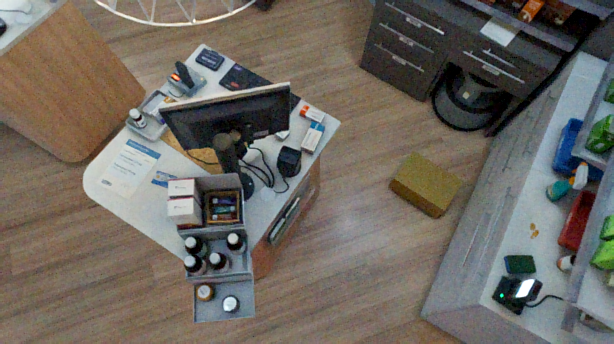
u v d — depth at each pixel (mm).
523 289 1529
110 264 2531
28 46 1994
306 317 2433
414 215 2669
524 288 1526
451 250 2427
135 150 1699
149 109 1733
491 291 1656
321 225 2635
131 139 1718
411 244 2600
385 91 3010
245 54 3113
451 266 2261
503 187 2096
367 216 2662
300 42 3161
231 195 1450
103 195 1628
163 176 1659
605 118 1624
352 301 2469
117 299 2458
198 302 1586
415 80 2814
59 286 2483
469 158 2823
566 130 1847
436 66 2599
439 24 2337
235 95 1268
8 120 2252
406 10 2397
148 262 2538
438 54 2512
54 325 2407
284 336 2394
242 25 3211
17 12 1941
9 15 1933
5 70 1964
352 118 2925
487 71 2397
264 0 3140
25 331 2397
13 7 1950
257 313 2437
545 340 1606
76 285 2486
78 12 2121
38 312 2432
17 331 2397
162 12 3242
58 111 2342
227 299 1527
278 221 1863
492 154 2673
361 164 2795
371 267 2543
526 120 2335
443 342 2397
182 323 2413
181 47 3126
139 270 2520
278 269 2531
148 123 1742
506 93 2956
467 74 2573
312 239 2601
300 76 3049
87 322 2412
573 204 1770
